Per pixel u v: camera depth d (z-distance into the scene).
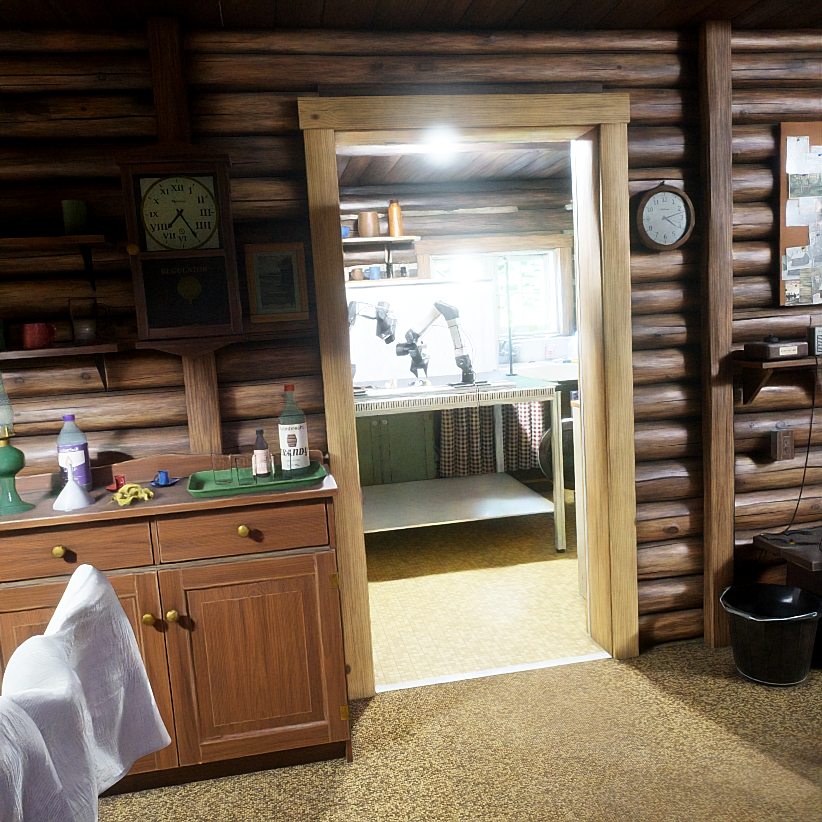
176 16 2.268
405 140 2.628
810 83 2.768
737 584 2.944
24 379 2.372
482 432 5.217
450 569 3.936
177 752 2.175
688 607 2.937
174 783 2.232
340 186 5.396
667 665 2.768
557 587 3.594
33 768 0.885
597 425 2.803
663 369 2.776
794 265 2.783
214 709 2.177
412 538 4.517
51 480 2.342
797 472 2.923
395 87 2.487
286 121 2.430
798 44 2.723
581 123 2.563
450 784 2.155
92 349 2.232
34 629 2.057
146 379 2.452
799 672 2.548
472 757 2.278
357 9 2.303
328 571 2.187
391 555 4.224
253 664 2.181
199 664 2.158
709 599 2.864
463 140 2.686
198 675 2.162
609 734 2.352
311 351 2.528
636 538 2.842
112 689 1.324
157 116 2.296
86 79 2.312
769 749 2.224
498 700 2.597
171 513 2.101
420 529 4.692
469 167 5.006
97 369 2.317
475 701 2.600
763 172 2.750
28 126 2.298
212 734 2.190
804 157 2.738
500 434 5.057
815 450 2.960
